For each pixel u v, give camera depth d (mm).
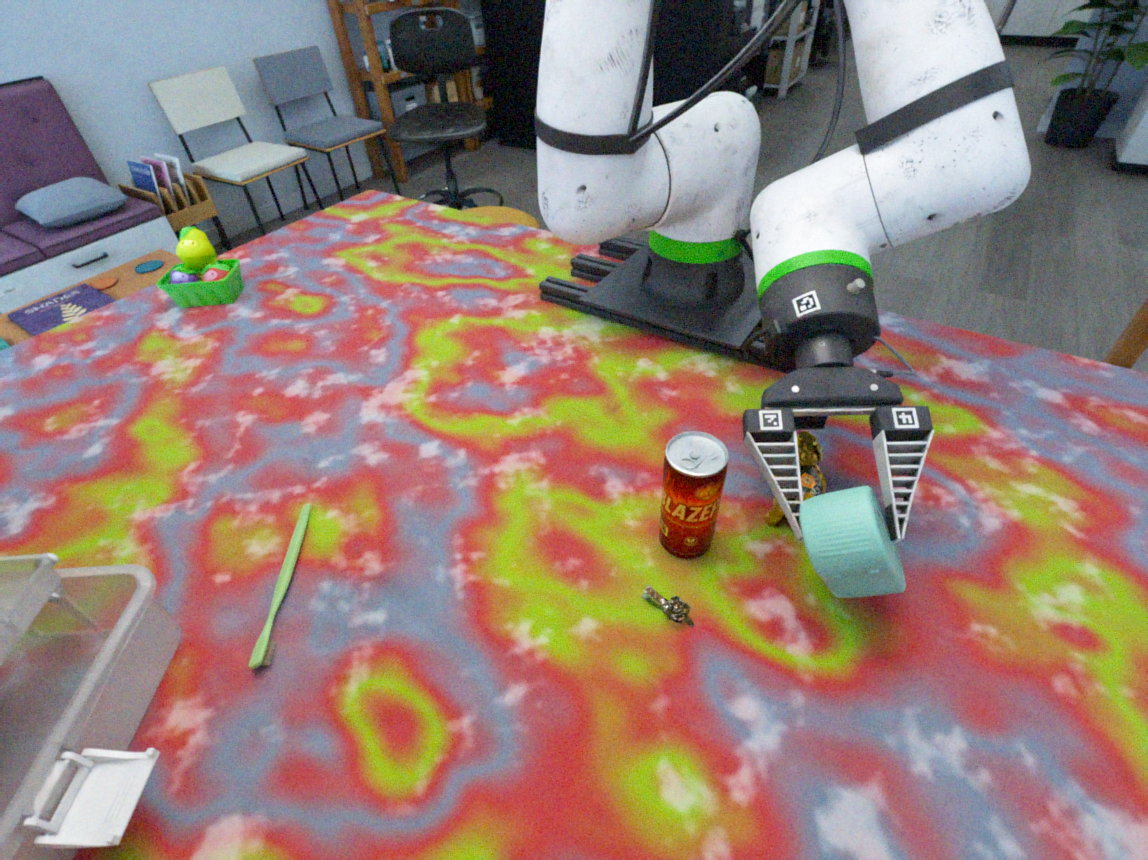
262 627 519
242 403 764
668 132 650
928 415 481
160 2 2779
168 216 2743
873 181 507
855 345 530
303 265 1064
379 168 4012
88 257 2479
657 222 734
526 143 4376
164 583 559
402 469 659
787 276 526
